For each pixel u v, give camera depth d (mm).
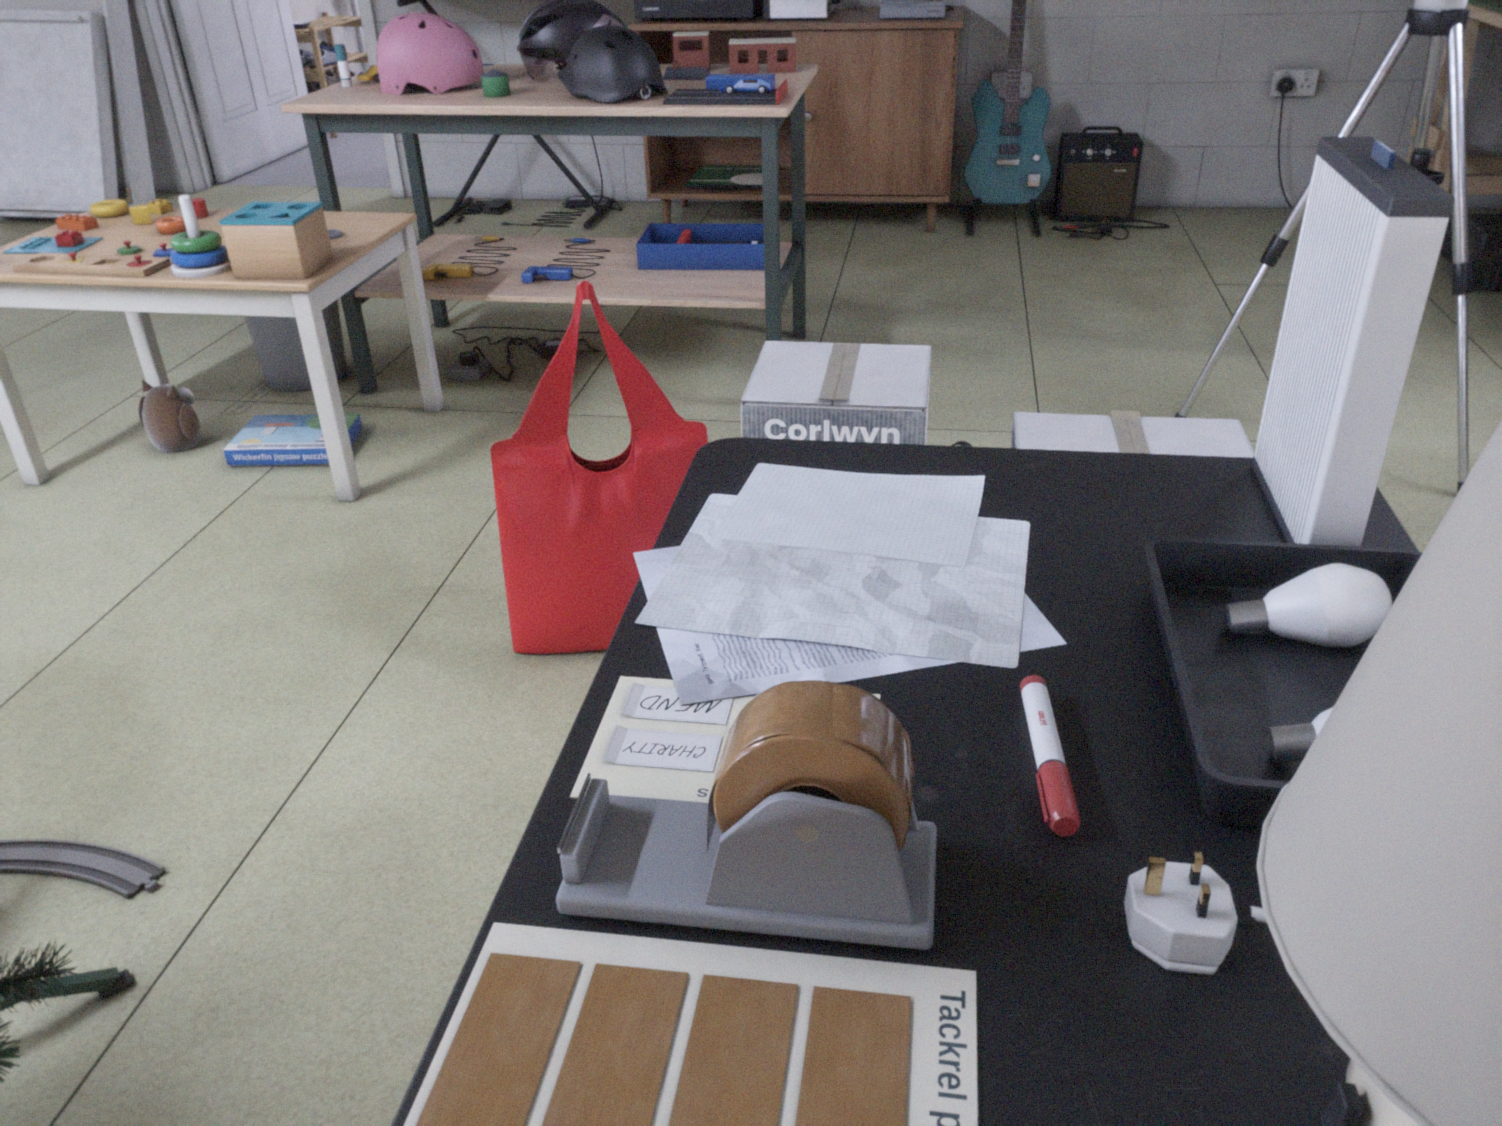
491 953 625
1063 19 4414
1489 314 3551
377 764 1909
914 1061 565
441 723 1995
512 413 3105
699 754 759
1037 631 872
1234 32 4356
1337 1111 462
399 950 1583
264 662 2161
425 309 3008
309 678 2115
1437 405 3004
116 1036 1485
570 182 4983
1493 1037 331
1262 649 841
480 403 3166
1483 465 355
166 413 2883
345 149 5977
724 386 3229
